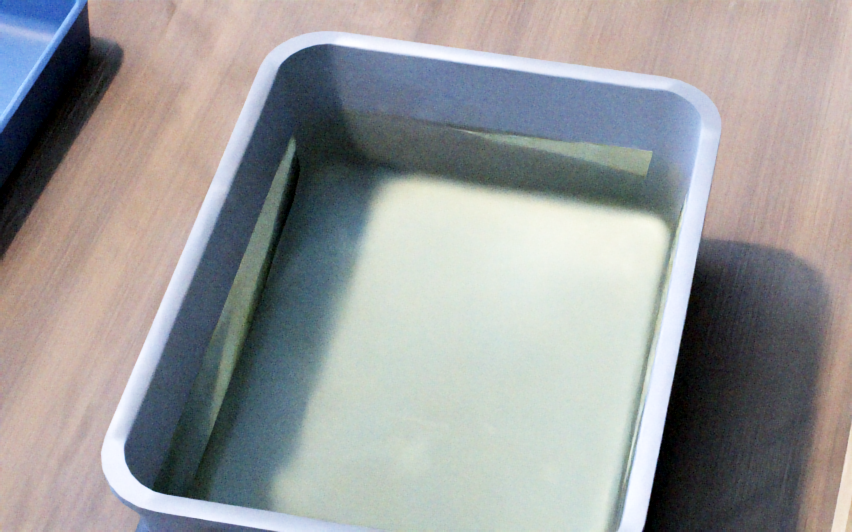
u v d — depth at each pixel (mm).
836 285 726
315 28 809
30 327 706
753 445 679
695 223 641
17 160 749
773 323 714
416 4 820
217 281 644
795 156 768
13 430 677
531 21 815
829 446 679
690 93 680
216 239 639
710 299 720
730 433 682
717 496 665
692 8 822
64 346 700
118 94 782
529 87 690
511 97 695
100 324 707
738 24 816
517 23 814
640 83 682
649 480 575
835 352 706
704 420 685
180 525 578
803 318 715
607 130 698
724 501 663
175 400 617
